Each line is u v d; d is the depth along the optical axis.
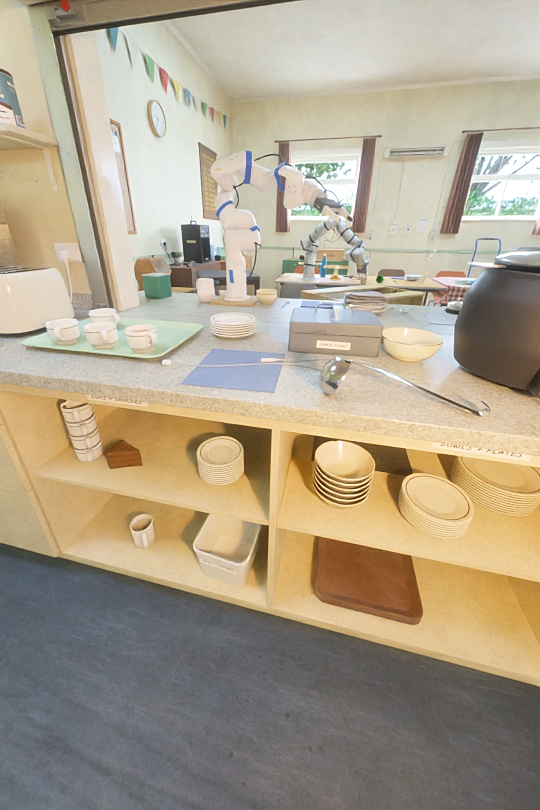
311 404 0.608
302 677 0.915
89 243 1.151
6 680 0.903
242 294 1.472
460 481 0.905
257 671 0.926
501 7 2.928
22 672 0.919
